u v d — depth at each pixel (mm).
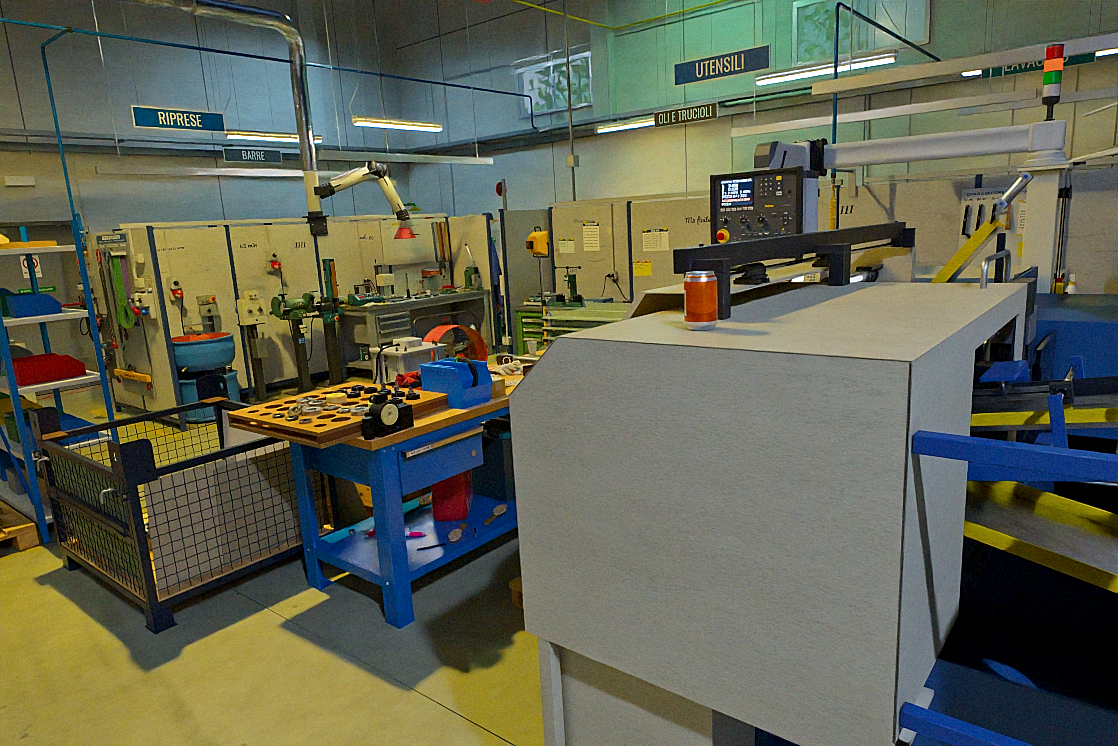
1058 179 3290
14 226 9284
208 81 10843
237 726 2623
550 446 1547
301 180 12146
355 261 9002
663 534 1402
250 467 3581
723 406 1265
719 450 1287
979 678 1351
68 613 3512
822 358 1138
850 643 1201
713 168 9902
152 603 3255
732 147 9660
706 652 1391
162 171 8104
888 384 1082
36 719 2727
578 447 1497
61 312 4430
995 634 1989
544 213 8013
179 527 3367
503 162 12267
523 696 2699
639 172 10644
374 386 3730
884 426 1098
